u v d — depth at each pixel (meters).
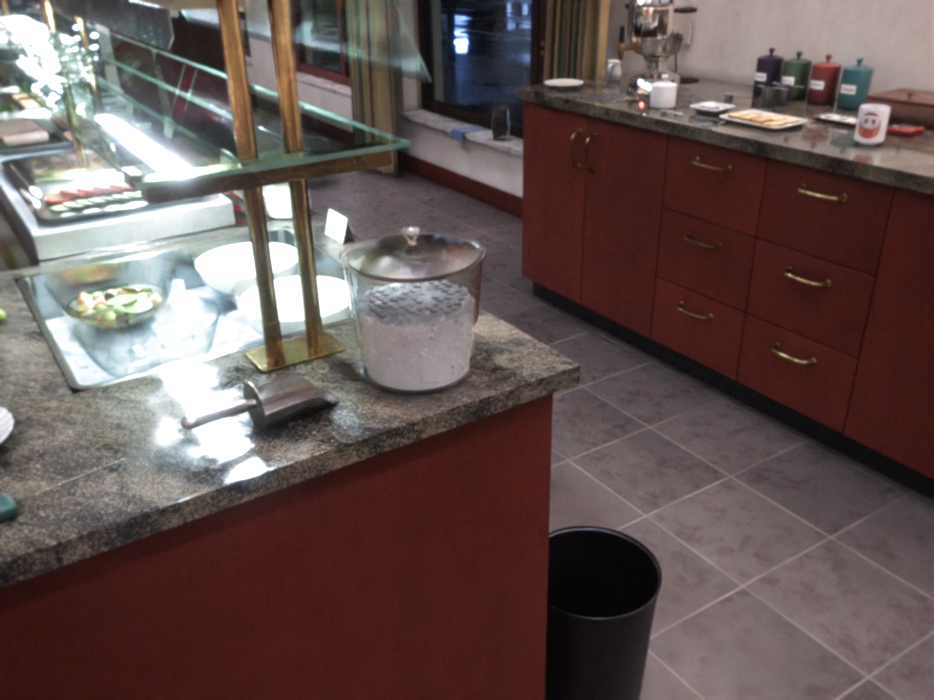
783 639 1.934
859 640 1.930
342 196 5.195
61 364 1.216
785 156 2.400
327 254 1.608
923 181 2.094
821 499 2.395
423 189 5.303
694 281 2.840
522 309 3.616
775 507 2.366
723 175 2.625
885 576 2.114
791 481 2.474
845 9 2.889
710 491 2.436
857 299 2.349
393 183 5.440
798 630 1.958
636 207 2.982
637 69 3.745
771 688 1.813
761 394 2.803
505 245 4.346
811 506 2.368
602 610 1.798
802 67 2.934
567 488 2.460
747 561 2.169
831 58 2.974
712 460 2.576
